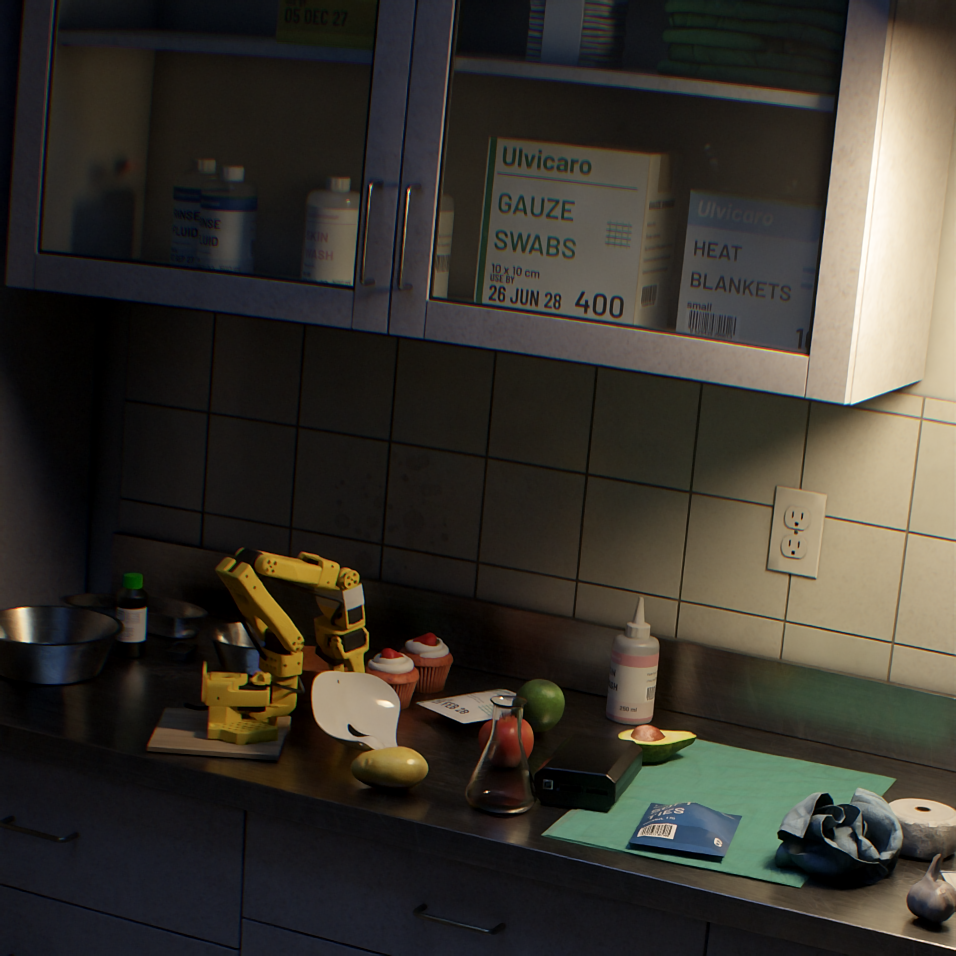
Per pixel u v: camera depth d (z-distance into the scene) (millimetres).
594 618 3351
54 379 3453
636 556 3300
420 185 2908
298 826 2916
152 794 2987
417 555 3428
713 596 3274
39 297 3366
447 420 3348
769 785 3063
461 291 2940
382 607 3456
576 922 2807
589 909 2795
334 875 2916
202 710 3038
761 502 3208
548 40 2799
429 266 2940
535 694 3110
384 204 2937
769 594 3243
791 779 3095
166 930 3044
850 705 3227
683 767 3098
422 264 2942
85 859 3058
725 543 3245
